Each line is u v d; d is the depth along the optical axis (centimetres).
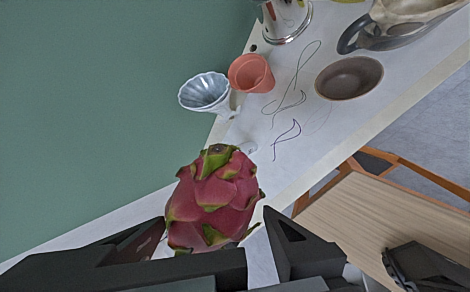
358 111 26.0
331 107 28.1
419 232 25.7
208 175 7.8
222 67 33.6
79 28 14.7
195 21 22.6
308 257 6.5
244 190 8.0
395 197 26.4
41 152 18.9
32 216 23.4
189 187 7.9
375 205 28.5
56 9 13.1
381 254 29.9
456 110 70.5
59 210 26.3
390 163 71.9
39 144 18.2
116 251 5.4
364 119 25.8
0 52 12.4
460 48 18.7
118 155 28.0
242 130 41.8
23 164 18.3
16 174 18.5
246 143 37.0
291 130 33.7
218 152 7.2
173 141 37.9
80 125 20.2
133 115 25.0
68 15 13.7
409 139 81.9
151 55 21.1
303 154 33.5
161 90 25.9
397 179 89.0
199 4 21.5
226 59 32.9
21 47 13.0
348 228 32.4
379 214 28.5
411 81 21.6
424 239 25.6
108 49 17.3
